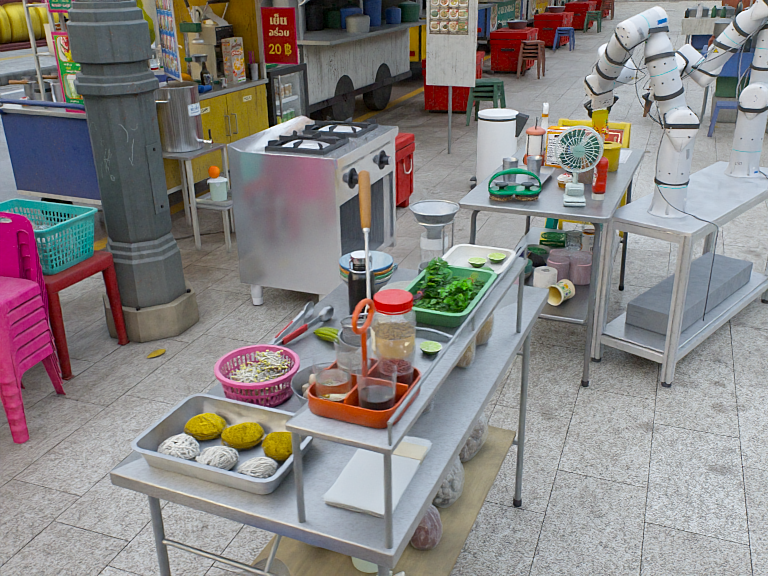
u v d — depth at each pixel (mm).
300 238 3770
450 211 2272
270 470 1434
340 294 2265
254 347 1805
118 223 3544
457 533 2023
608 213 2931
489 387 1755
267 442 1512
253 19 5832
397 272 2418
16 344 2888
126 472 1489
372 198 4343
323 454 1528
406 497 1401
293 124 4239
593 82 3292
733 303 3611
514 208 3021
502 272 1741
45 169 5000
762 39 3486
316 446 1554
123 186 3460
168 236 3691
